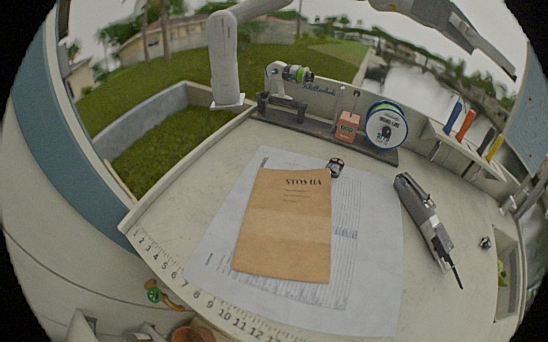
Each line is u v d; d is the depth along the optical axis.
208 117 2.539
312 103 0.517
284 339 0.160
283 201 0.310
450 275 0.188
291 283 0.217
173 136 2.153
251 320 0.178
